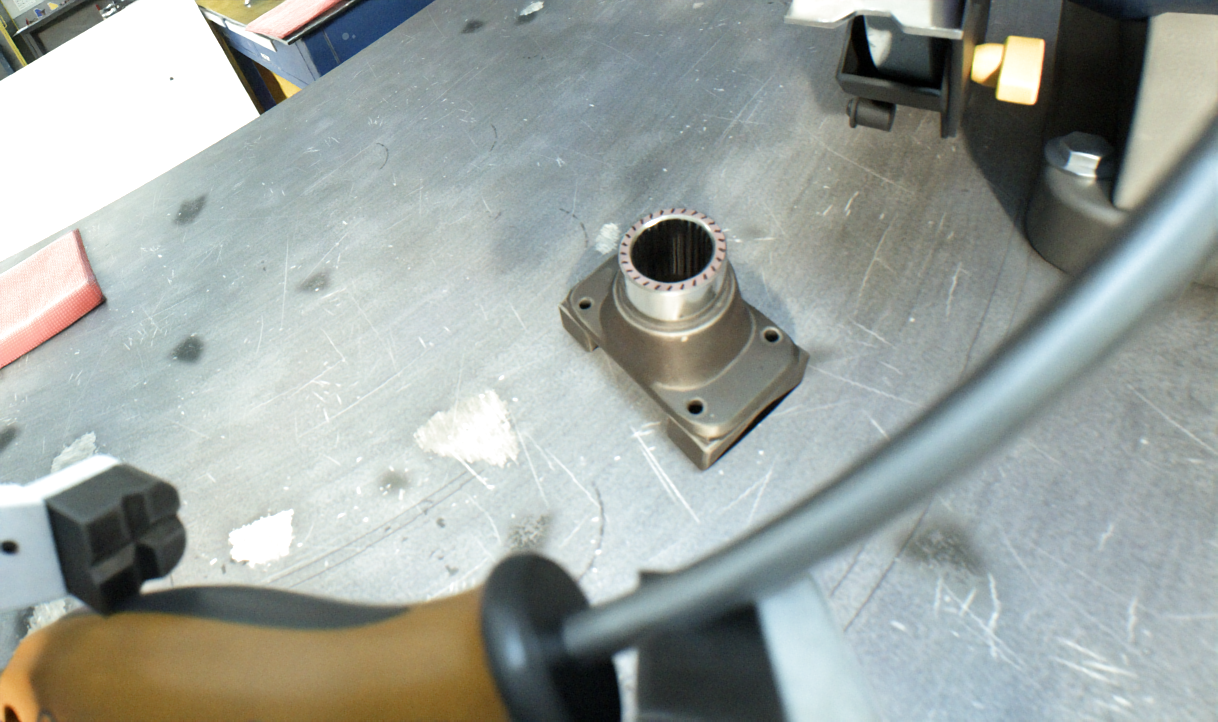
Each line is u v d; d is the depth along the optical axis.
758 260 0.141
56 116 1.323
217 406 0.246
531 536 0.109
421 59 0.512
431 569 0.116
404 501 0.149
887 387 0.067
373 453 0.178
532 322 0.197
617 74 0.313
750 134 0.194
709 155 0.205
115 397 0.284
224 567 0.150
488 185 0.302
